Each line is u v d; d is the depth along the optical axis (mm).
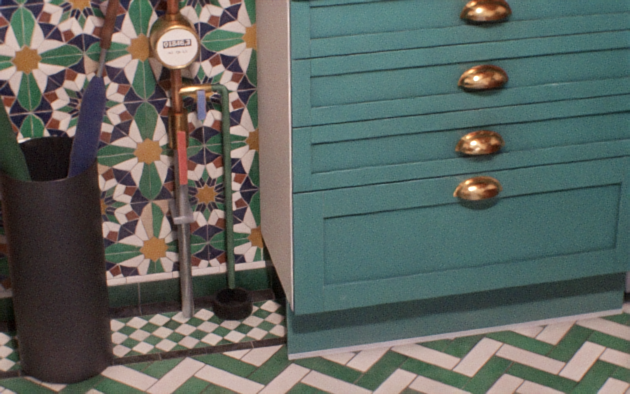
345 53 3008
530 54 3096
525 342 3438
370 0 2967
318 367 3365
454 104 3112
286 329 3492
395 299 3300
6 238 3209
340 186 3143
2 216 3402
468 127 3153
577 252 3356
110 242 3490
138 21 3260
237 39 3328
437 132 3143
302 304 3255
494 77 3078
